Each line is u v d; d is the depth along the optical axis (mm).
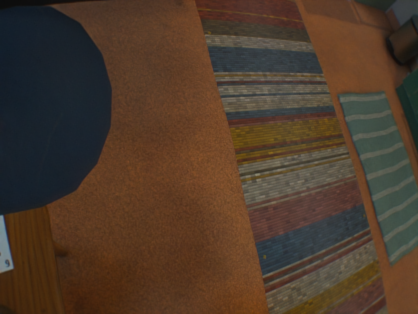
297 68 1438
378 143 1510
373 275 1219
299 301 1049
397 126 1656
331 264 1152
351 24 1815
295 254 1106
